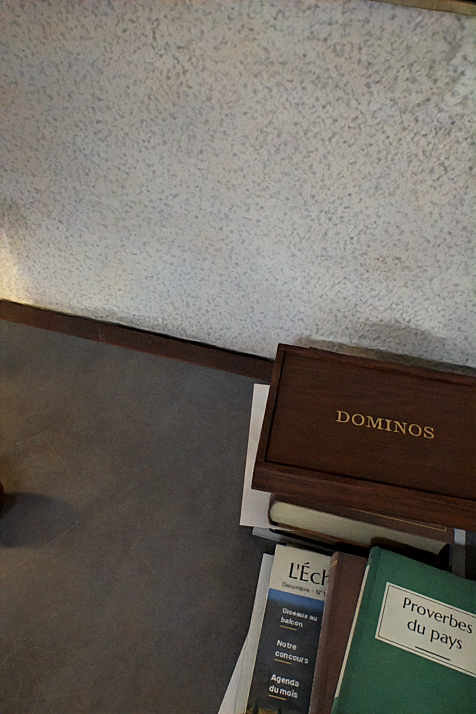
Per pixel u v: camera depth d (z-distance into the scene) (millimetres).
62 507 611
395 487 515
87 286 784
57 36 559
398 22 481
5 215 732
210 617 548
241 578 573
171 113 584
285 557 558
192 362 746
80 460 648
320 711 453
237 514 616
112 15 533
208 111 574
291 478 523
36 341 756
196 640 534
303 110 550
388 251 632
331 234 635
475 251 607
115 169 646
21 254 773
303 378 598
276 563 554
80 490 624
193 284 734
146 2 518
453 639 474
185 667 519
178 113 583
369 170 575
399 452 546
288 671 495
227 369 741
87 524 600
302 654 504
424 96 515
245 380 732
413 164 560
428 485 525
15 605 546
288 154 584
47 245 750
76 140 633
